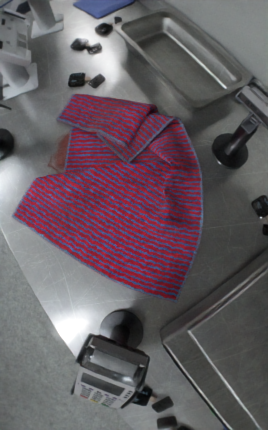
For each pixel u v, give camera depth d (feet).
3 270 4.178
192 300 1.366
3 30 1.185
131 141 1.514
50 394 3.730
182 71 1.666
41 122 1.582
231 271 1.398
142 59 1.605
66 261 1.404
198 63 1.685
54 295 1.364
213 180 1.504
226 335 1.024
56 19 1.807
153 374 1.278
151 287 1.367
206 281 1.387
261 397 0.954
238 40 1.431
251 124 1.179
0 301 4.063
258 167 1.525
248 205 1.475
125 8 1.841
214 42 1.550
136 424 1.206
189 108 1.530
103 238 1.418
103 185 1.444
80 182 1.407
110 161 1.508
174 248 1.409
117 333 1.132
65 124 1.576
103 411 3.686
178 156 1.446
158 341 1.319
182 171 1.422
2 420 3.542
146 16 1.556
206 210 1.467
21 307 4.053
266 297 1.056
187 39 1.627
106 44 1.731
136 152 1.506
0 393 3.680
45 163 1.521
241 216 1.461
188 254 1.403
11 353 3.870
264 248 1.424
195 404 1.235
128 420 1.212
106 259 1.395
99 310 1.352
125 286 1.367
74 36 1.759
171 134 1.508
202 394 1.029
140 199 1.463
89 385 0.747
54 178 1.428
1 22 1.184
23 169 1.513
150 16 1.574
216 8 1.361
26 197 1.462
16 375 3.782
